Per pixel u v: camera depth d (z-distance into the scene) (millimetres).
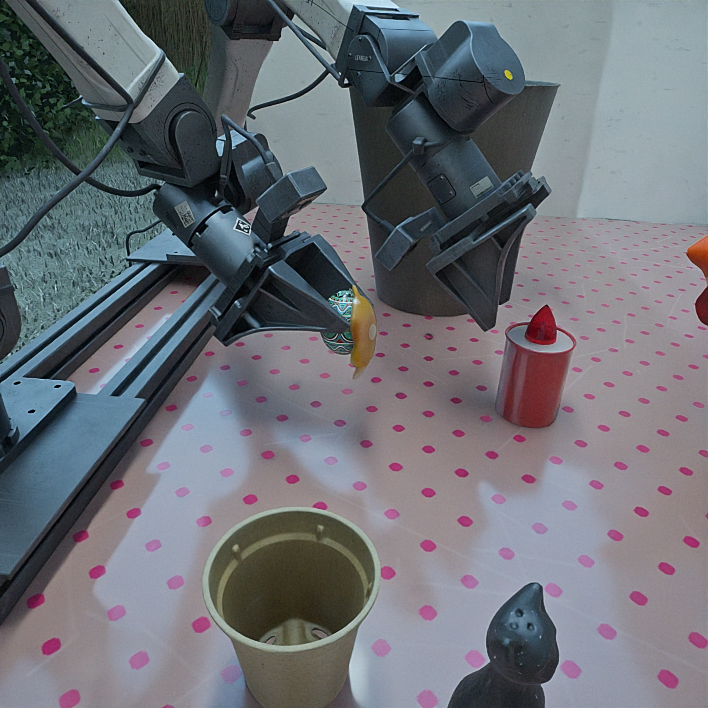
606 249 1066
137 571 395
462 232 509
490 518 447
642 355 693
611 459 514
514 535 431
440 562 408
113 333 710
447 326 755
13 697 313
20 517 375
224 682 326
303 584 351
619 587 389
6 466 417
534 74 1148
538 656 238
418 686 326
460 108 440
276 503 457
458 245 476
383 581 392
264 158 453
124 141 462
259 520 330
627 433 550
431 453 518
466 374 645
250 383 619
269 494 467
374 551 308
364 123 702
